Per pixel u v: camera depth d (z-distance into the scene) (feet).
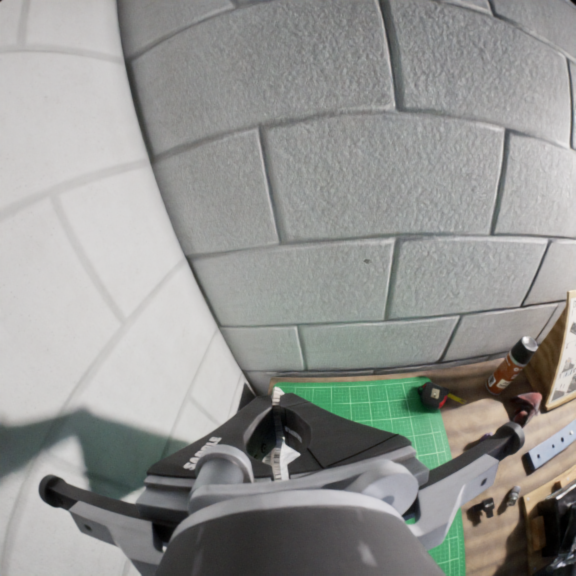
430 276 1.217
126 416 0.756
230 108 0.805
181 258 1.312
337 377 1.879
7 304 0.337
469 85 0.538
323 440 0.222
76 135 0.510
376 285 1.317
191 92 0.752
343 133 0.832
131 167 0.859
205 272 1.421
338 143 0.864
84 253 0.649
